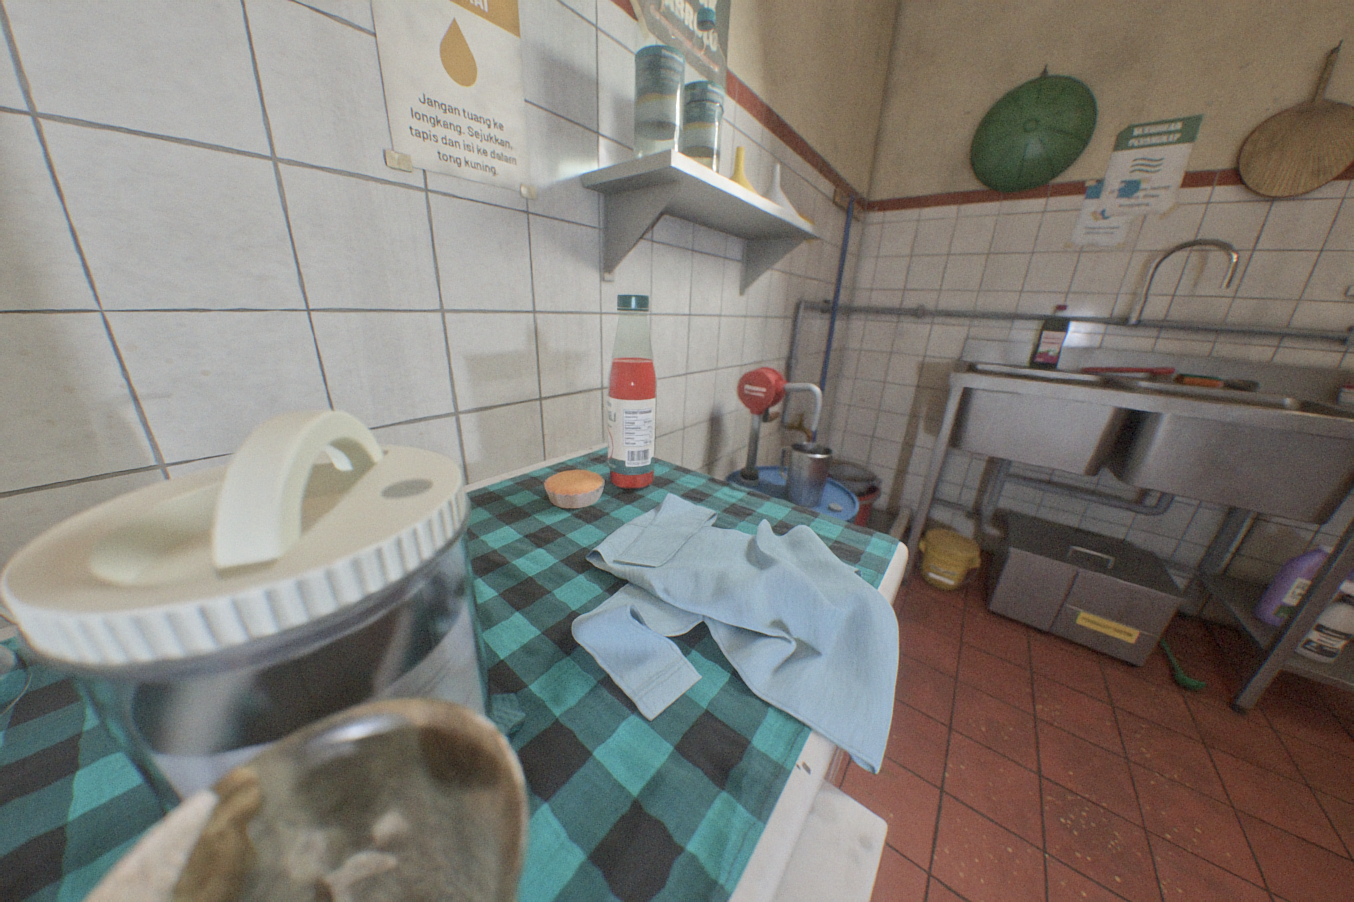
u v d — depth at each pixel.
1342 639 0.954
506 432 0.672
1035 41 1.387
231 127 0.360
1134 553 1.352
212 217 0.365
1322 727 1.018
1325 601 0.925
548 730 0.212
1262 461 0.966
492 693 0.232
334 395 0.476
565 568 0.348
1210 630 1.393
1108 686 1.172
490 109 0.531
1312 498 0.923
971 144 1.568
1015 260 1.581
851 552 0.386
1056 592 1.324
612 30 0.641
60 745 0.186
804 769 0.200
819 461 0.996
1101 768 0.944
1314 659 0.993
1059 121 1.318
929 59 1.592
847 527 0.430
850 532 0.421
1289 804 0.842
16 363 0.299
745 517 0.446
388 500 0.131
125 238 0.328
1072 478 1.624
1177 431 1.056
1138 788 0.896
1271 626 1.122
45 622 0.078
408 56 0.448
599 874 0.157
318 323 0.448
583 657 0.260
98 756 0.183
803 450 1.102
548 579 0.333
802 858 0.178
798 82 1.133
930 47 1.580
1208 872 0.736
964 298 1.720
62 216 0.300
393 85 0.445
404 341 0.521
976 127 1.555
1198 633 1.379
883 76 1.663
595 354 0.783
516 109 0.557
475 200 0.546
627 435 0.472
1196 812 0.841
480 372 0.612
